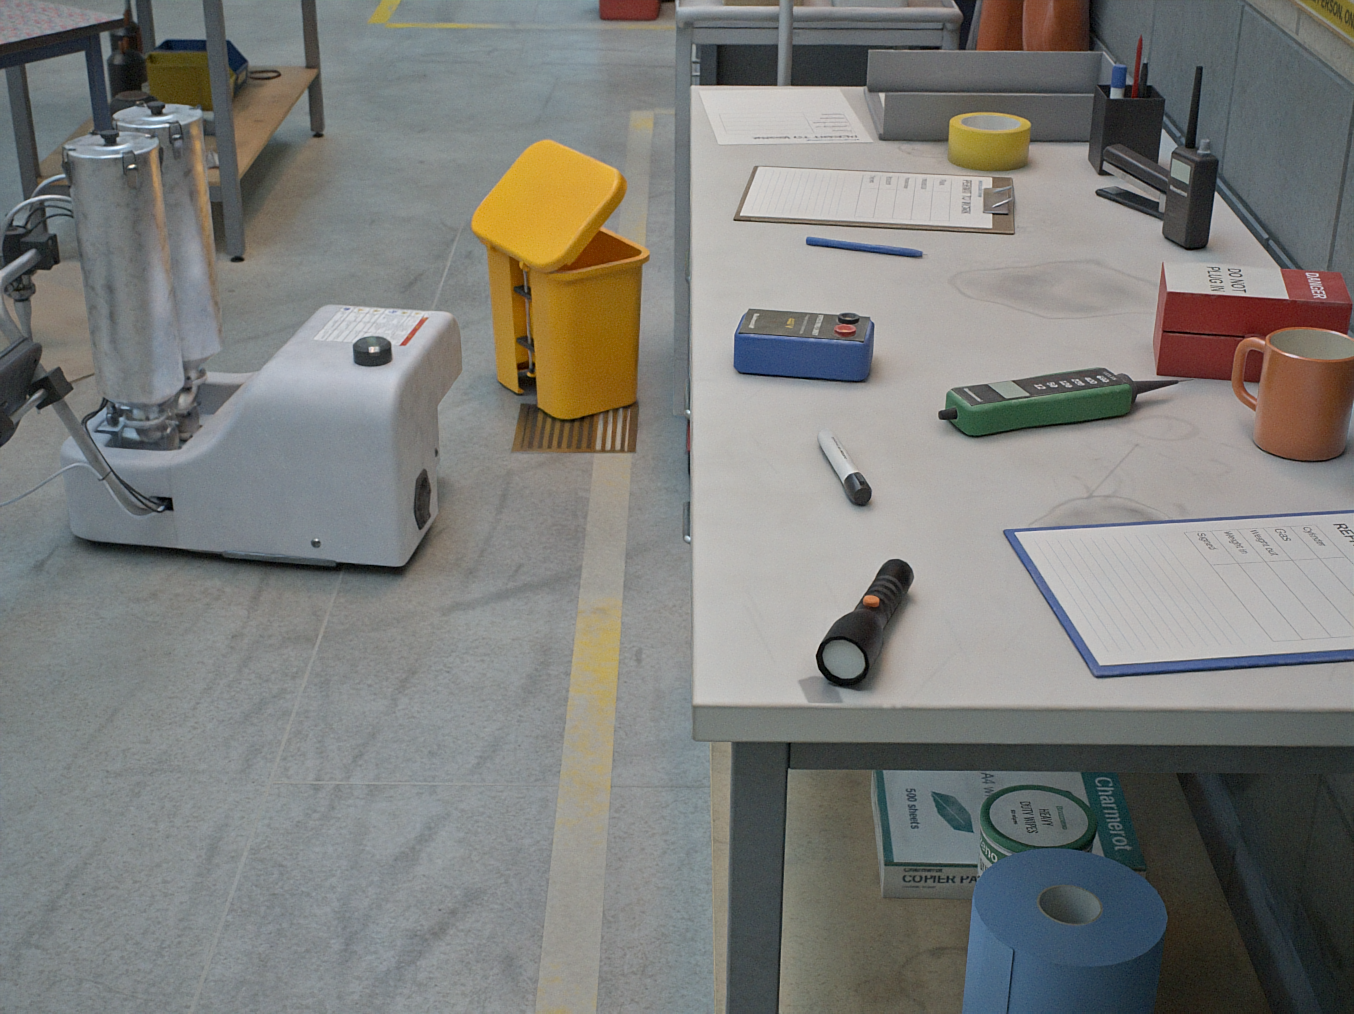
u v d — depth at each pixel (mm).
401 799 2786
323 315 3537
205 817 2743
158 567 3424
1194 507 1601
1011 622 1425
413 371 3339
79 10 4143
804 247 2206
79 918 2536
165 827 2721
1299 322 1814
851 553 1523
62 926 2521
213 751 2895
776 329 1849
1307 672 1363
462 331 4484
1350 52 1981
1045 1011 1860
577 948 2486
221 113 4744
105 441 3461
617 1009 2383
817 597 1458
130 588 3354
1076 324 1987
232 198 4839
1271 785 2229
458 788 2811
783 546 1534
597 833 2712
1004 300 2050
